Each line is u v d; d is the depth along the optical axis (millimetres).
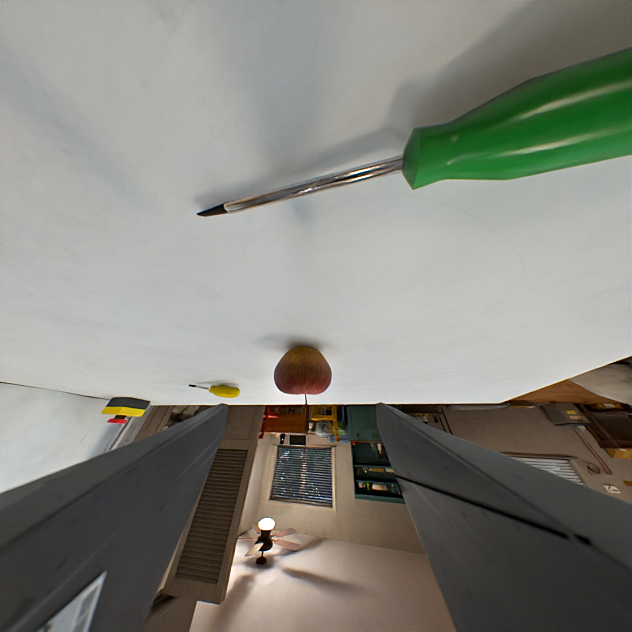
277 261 116
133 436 626
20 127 69
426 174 63
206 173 79
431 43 51
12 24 51
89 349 251
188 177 80
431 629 1719
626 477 2929
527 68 54
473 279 123
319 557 2718
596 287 125
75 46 54
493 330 175
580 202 83
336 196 84
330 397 466
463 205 86
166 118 65
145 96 61
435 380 315
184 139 70
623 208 84
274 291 140
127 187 84
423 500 53
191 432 58
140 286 140
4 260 123
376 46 52
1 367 340
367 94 59
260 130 67
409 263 114
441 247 104
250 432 2023
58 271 130
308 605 1917
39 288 146
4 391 453
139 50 54
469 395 397
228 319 175
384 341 202
